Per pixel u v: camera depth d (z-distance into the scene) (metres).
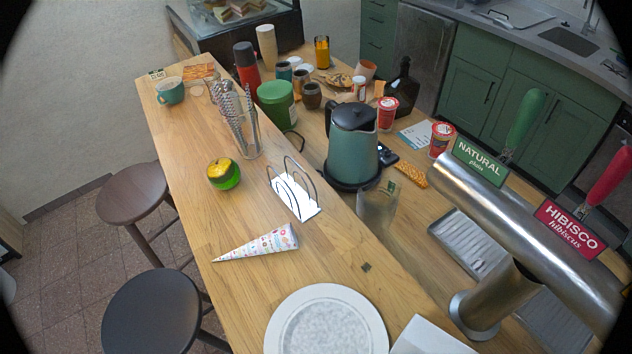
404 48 2.270
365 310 0.475
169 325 0.786
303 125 1.078
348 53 2.776
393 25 2.294
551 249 0.344
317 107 1.129
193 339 0.766
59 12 1.402
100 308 1.551
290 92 0.966
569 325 0.549
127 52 1.769
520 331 0.563
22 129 1.641
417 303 0.489
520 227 0.373
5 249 1.716
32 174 1.846
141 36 1.757
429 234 0.732
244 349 0.460
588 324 0.309
